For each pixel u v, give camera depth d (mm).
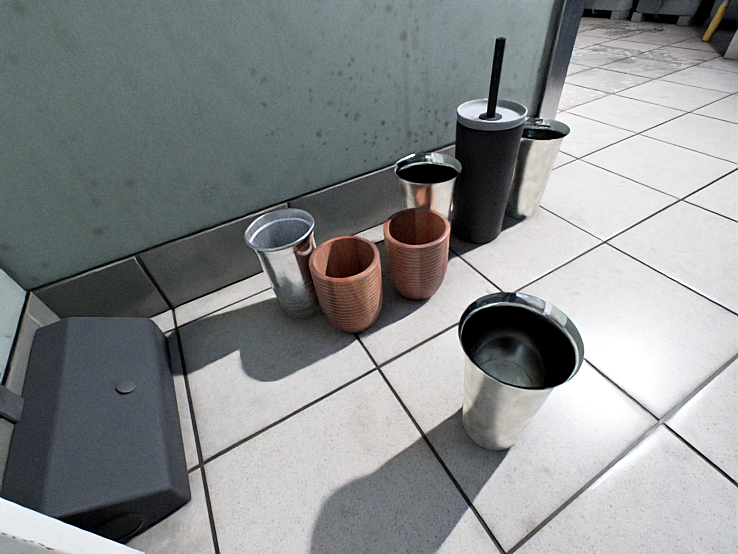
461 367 396
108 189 383
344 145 496
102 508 263
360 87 460
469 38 498
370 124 497
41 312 397
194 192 430
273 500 314
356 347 427
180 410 384
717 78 1011
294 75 412
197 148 405
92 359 354
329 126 469
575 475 309
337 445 344
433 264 421
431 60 488
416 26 451
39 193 356
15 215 356
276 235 444
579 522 284
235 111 403
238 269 516
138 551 279
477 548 278
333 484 319
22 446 279
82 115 339
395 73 473
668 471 305
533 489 304
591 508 290
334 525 296
